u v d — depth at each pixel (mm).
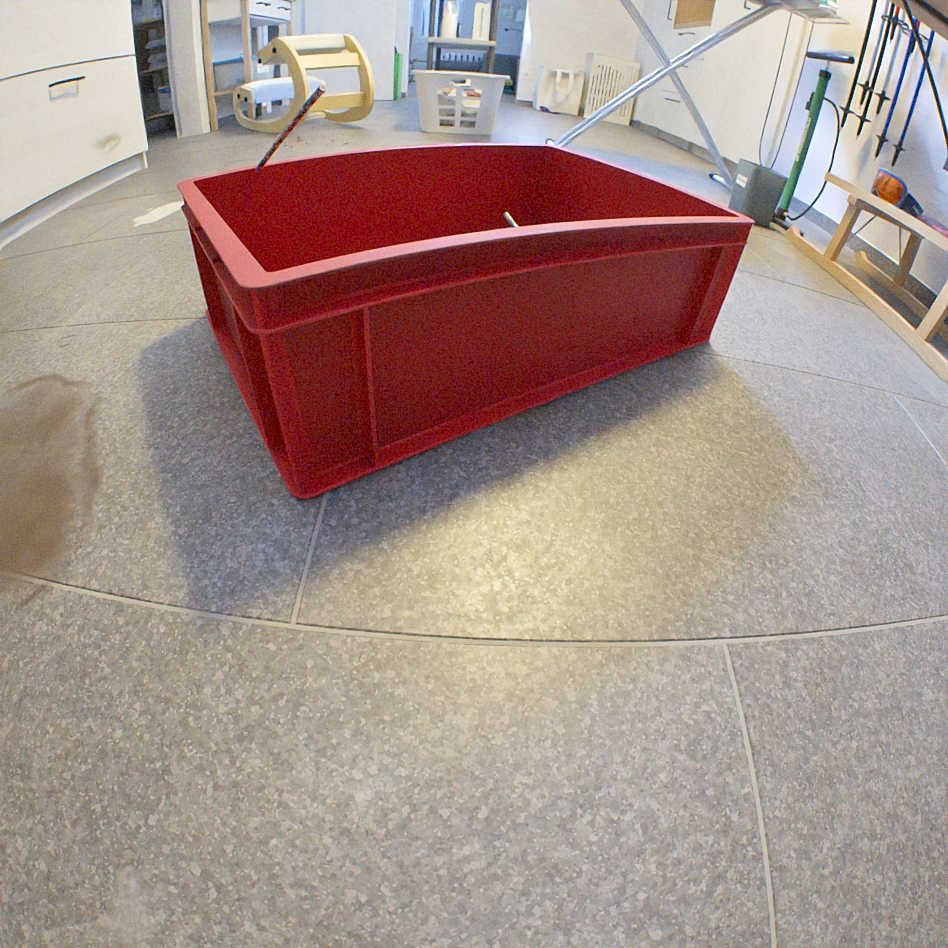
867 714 241
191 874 168
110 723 214
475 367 374
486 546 327
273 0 1760
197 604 276
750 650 279
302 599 288
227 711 233
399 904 175
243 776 210
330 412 319
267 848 186
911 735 225
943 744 215
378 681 257
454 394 381
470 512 346
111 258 680
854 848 179
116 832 173
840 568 328
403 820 205
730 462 406
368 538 324
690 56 1166
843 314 745
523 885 184
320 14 2609
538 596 303
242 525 322
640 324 472
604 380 477
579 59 3177
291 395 288
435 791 217
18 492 317
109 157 1104
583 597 304
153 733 216
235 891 167
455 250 286
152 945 136
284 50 1394
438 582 305
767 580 319
